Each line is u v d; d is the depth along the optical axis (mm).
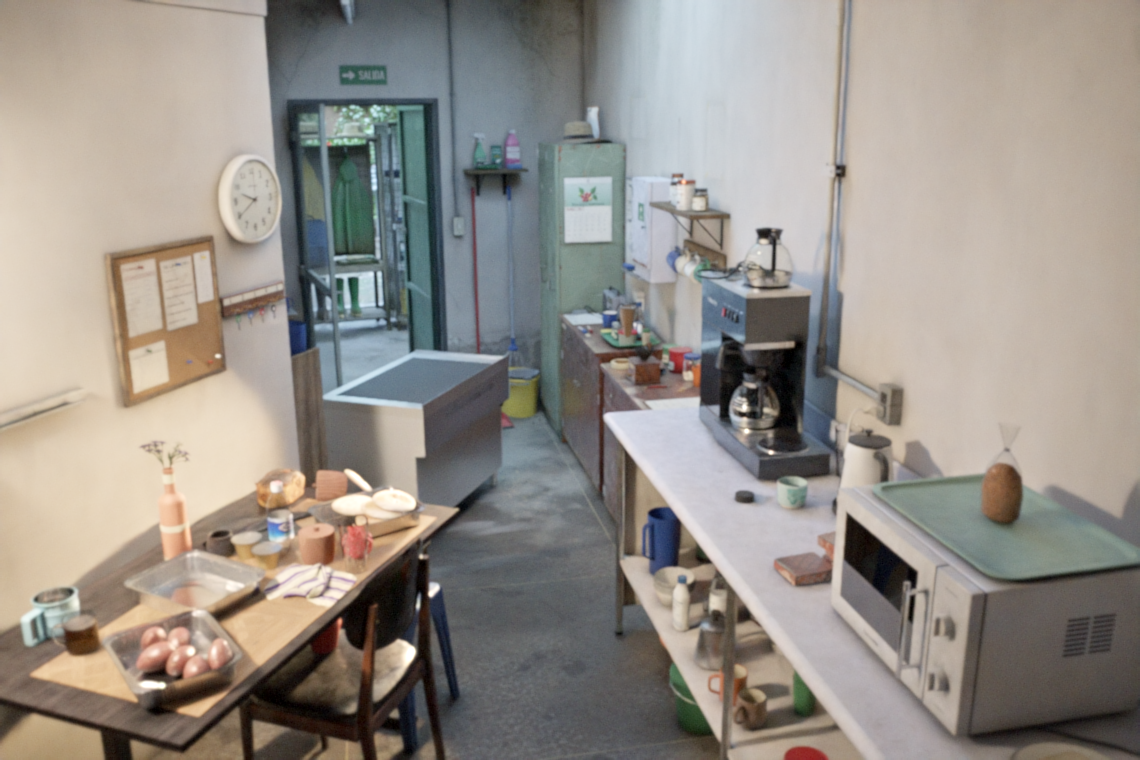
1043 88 2177
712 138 4312
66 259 2689
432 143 6504
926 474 2757
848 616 2158
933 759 1726
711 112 4304
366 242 9402
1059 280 2166
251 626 2550
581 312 5881
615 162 5773
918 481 2166
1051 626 1743
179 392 3157
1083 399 2113
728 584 2557
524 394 6596
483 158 6537
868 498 2108
